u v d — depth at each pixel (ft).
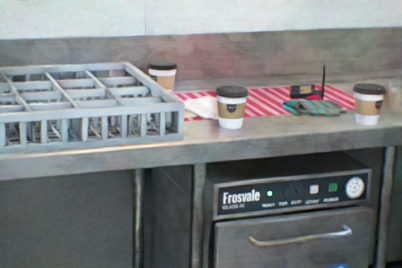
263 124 7.846
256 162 8.140
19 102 7.334
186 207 8.262
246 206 7.706
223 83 9.138
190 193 8.130
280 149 7.445
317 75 9.647
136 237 9.267
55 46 8.628
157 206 9.113
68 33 8.713
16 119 6.695
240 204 7.679
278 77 9.490
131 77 8.198
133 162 6.998
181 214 8.412
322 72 9.771
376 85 7.968
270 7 9.415
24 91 7.877
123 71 8.945
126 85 8.628
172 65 8.492
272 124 7.856
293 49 9.566
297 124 7.883
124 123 7.022
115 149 6.916
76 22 8.712
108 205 9.362
